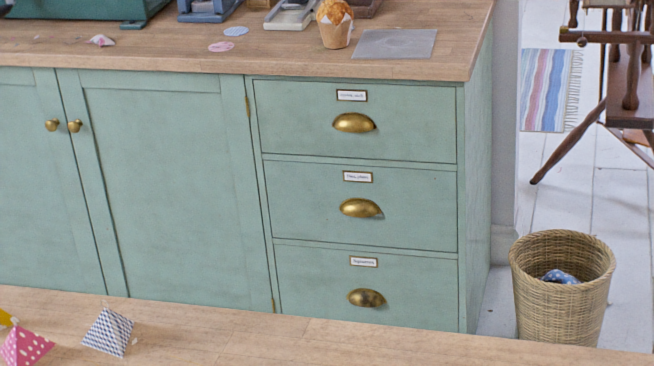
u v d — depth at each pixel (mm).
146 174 2364
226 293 2488
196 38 2234
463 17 2216
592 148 3410
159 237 2455
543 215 3042
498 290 2710
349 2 2338
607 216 3008
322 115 2140
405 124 2095
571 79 3951
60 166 2415
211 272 2466
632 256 2806
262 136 2210
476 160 2304
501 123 2611
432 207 2182
